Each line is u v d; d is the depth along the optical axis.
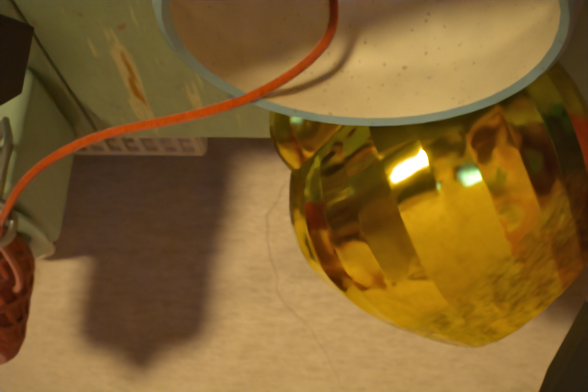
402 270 0.334
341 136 0.339
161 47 0.438
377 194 0.325
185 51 0.277
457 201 0.318
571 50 0.414
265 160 0.684
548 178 0.324
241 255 0.656
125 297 0.653
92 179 0.694
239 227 0.665
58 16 0.416
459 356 0.610
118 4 0.405
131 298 0.652
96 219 0.680
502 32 0.305
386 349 0.618
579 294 0.617
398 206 0.322
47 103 0.476
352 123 0.313
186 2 0.295
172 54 0.444
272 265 0.651
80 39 0.435
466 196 0.318
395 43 0.329
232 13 0.315
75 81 0.475
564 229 0.331
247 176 0.681
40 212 0.471
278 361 0.622
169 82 0.470
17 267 0.405
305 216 0.356
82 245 0.673
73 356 0.639
